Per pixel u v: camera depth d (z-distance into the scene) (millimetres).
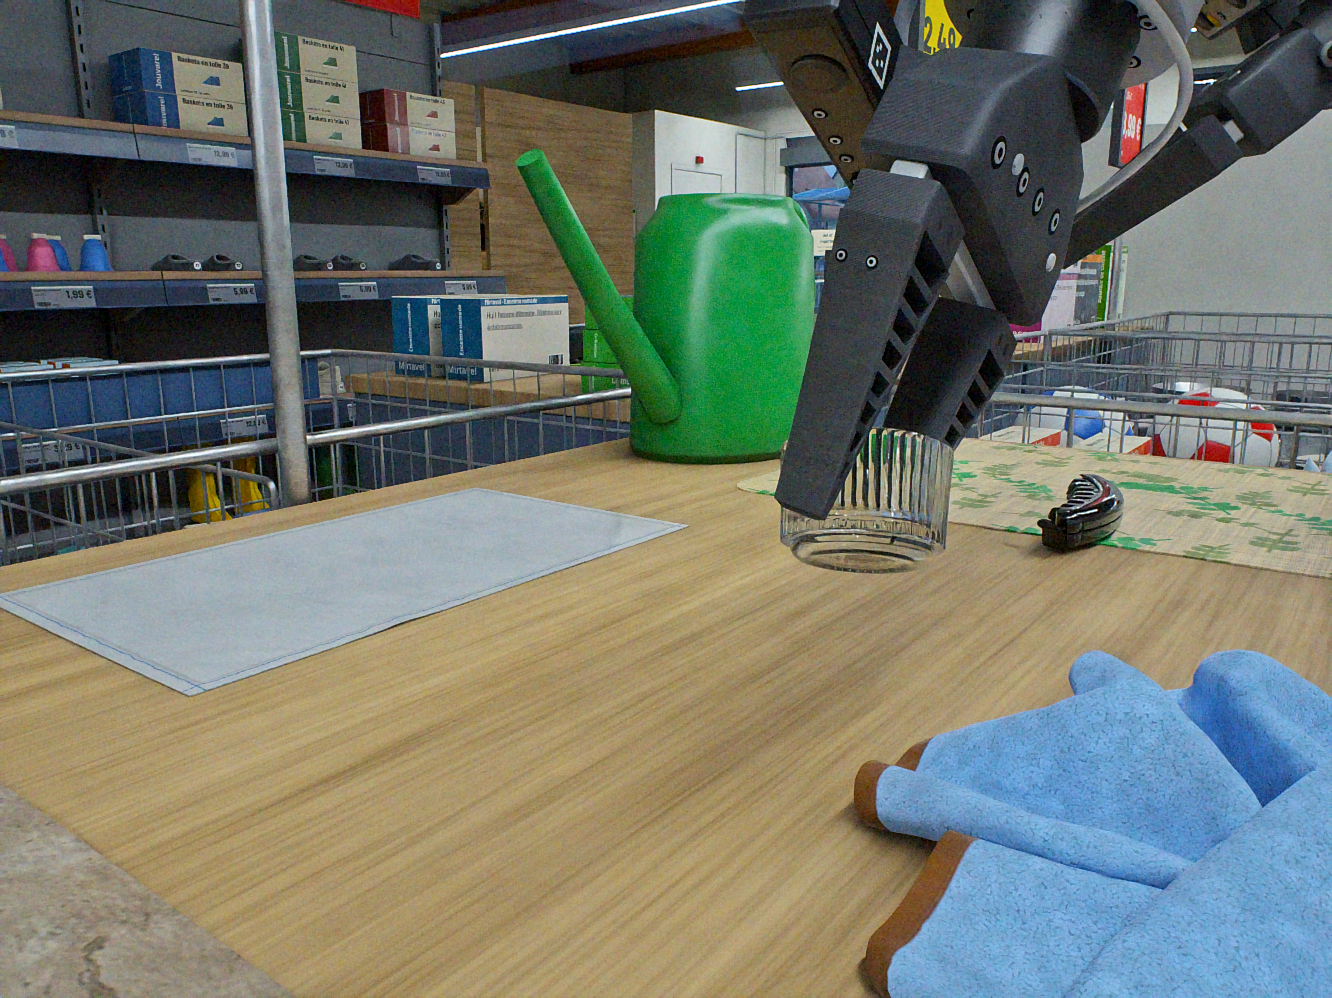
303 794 336
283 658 452
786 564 597
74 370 1354
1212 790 274
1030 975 241
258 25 689
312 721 390
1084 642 470
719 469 883
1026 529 670
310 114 3277
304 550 627
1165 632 483
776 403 914
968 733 331
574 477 851
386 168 3474
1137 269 3156
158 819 321
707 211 878
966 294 324
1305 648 462
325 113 3319
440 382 1584
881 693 414
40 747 370
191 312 3285
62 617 507
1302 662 445
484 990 244
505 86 12343
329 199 3634
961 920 255
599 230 4884
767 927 267
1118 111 2414
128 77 2898
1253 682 303
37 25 2832
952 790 293
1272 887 227
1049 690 417
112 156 2754
